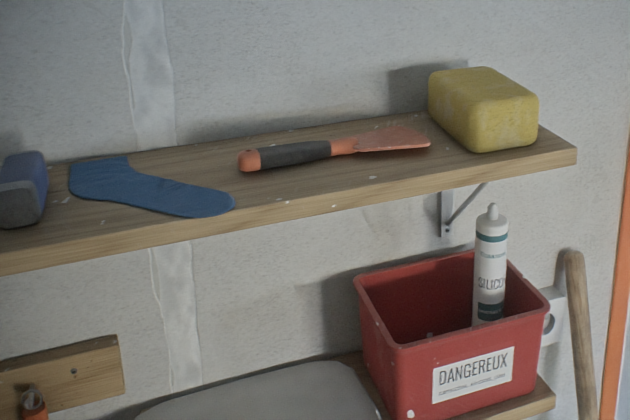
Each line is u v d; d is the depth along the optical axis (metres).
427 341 0.950
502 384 1.039
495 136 0.911
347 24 0.993
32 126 0.873
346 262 1.110
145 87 0.911
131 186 0.826
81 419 1.015
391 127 0.992
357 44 1.008
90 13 0.860
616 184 1.285
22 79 0.853
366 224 1.103
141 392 1.039
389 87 1.048
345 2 0.982
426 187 0.865
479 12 1.069
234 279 1.043
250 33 0.943
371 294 1.110
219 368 1.078
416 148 0.937
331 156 0.913
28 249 0.703
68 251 0.719
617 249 1.341
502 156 0.912
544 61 1.142
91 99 0.890
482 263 1.050
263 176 0.857
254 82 0.966
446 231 1.157
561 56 1.152
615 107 1.229
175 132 0.946
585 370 1.266
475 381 1.014
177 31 0.906
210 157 0.910
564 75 1.166
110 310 0.983
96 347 0.966
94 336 0.985
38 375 0.940
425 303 1.153
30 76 0.855
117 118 0.909
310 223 1.064
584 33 1.156
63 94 0.876
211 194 0.806
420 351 0.957
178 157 0.910
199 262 1.013
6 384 0.927
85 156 0.908
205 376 1.073
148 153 0.922
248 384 1.074
